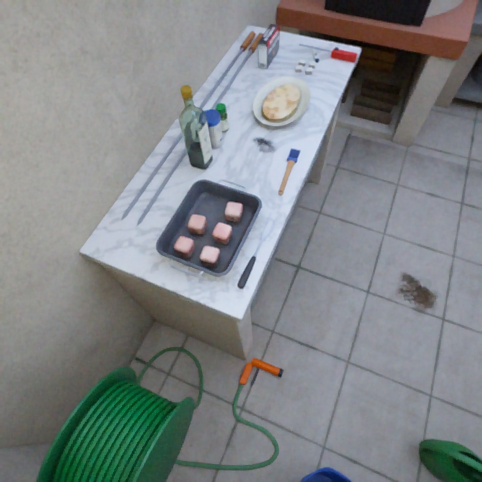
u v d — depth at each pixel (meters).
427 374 1.627
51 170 0.856
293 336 1.740
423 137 2.369
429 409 1.555
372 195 2.145
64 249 0.994
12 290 0.869
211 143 1.206
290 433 1.529
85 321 1.214
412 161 2.268
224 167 1.190
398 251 1.950
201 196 1.126
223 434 1.537
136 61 1.008
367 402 1.579
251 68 1.454
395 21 1.756
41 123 0.785
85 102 0.883
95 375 1.409
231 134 1.266
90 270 1.143
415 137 2.251
